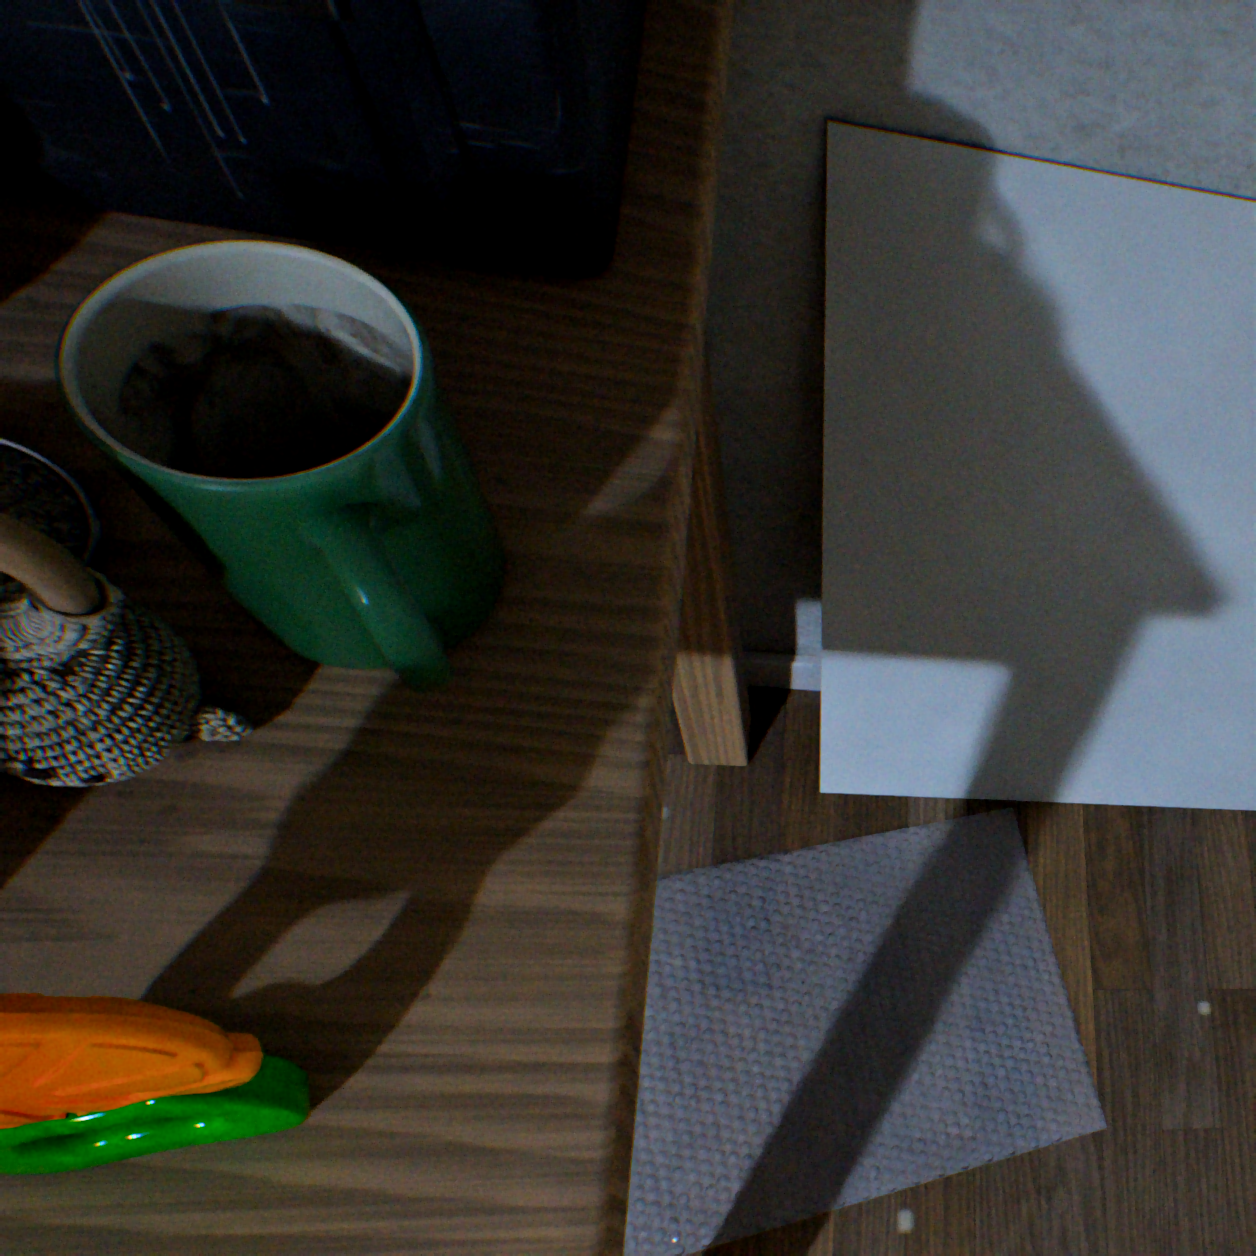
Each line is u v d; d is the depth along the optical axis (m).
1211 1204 1.128
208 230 0.400
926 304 0.740
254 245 0.297
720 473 0.821
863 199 0.680
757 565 1.029
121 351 0.291
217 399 0.324
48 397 0.364
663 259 0.445
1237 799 1.283
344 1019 0.321
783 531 0.986
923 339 0.761
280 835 0.334
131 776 0.319
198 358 0.312
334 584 0.313
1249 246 0.732
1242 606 1.016
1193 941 1.227
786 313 0.768
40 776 0.299
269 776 0.339
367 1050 0.319
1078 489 0.883
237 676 0.347
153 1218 0.293
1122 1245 1.092
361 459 0.283
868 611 0.969
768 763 1.180
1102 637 1.030
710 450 0.756
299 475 0.277
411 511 0.309
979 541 0.917
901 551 0.916
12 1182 0.288
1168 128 0.662
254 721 0.344
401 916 0.334
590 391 0.415
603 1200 0.321
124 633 0.302
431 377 0.298
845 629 0.984
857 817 1.183
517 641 0.374
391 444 0.288
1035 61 0.620
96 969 0.310
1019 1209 1.080
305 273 0.305
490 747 0.359
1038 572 0.953
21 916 0.310
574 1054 0.332
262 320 0.315
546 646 0.376
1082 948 1.192
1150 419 0.836
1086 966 1.186
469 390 0.403
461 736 0.358
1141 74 0.631
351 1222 0.303
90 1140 0.280
